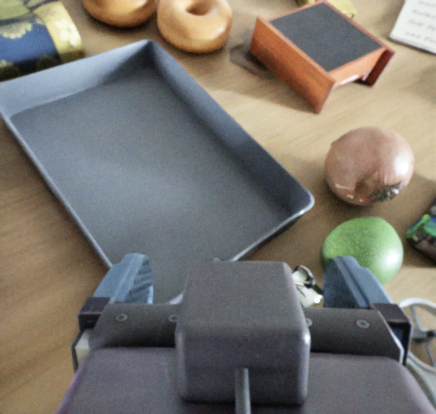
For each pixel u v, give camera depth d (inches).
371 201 13.46
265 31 17.79
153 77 17.15
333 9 19.01
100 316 5.13
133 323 4.95
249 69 18.65
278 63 17.99
